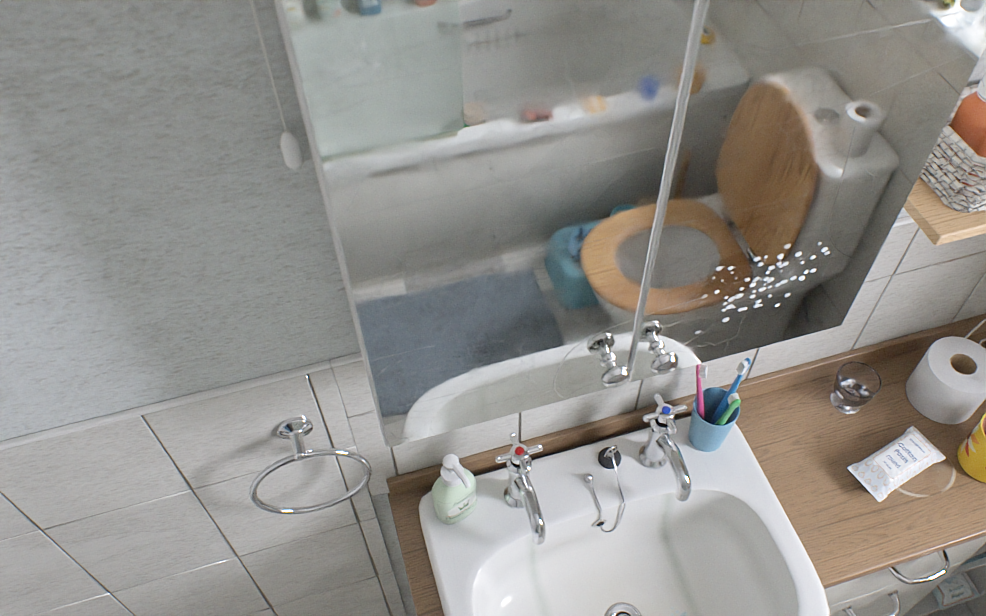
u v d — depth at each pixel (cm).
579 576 141.7
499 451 138.0
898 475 135.1
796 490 139.0
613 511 135.8
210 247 87.8
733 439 141.4
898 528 135.0
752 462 138.8
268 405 110.7
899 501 137.8
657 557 143.6
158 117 74.4
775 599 132.4
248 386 106.2
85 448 106.2
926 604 200.7
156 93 72.6
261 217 86.8
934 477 140.3
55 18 65.2
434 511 133.9
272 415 112.7
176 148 77.4
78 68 68.8
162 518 124.5
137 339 95.2
